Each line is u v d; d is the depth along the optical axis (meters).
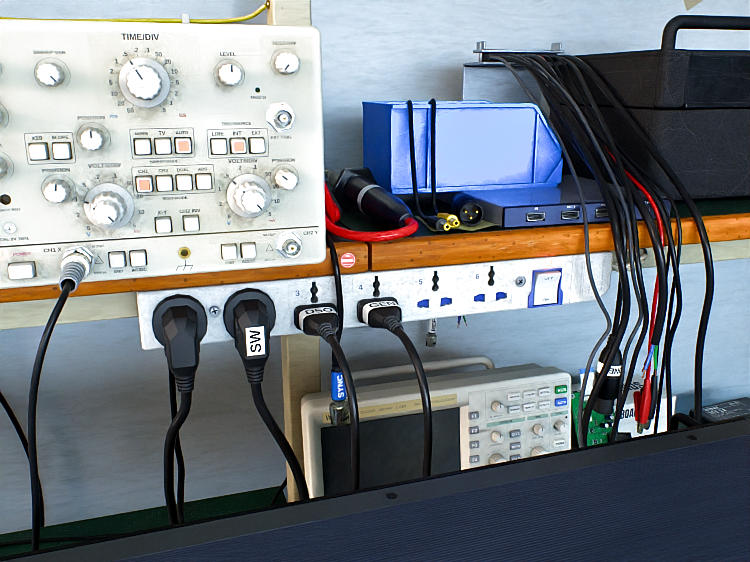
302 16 0.654
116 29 0.347
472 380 0.763
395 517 0.304
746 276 1.070
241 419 0.876
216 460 0.880
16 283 0.365
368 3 0.786
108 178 0.365
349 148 0.824
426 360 0.935
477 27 0.832
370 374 0.807
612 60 0.651
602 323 1.010
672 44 0.670
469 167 0.591
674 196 0.619
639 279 0.526
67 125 0.352
